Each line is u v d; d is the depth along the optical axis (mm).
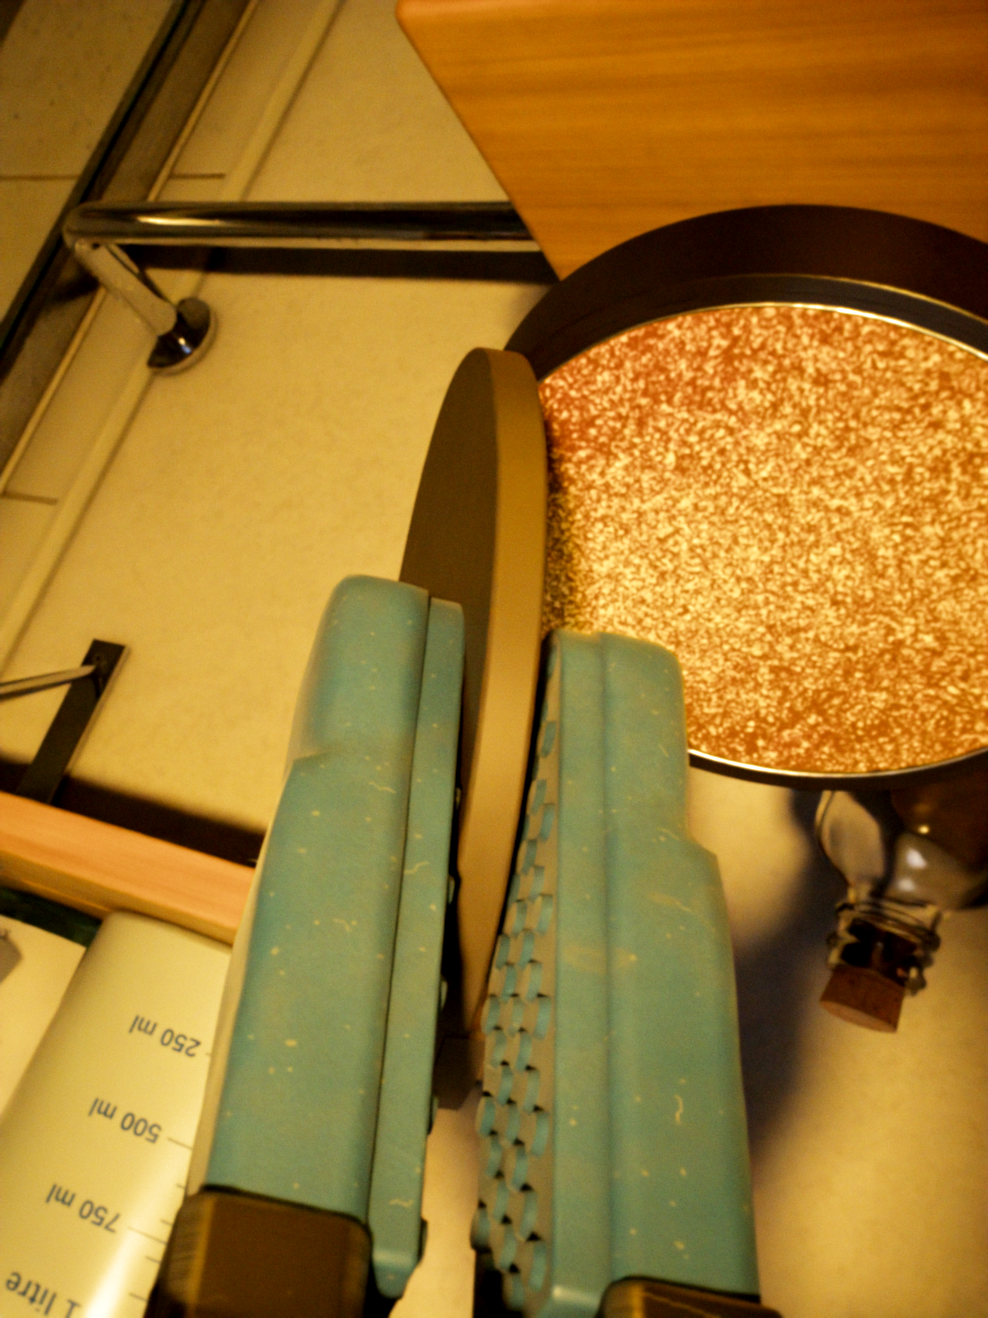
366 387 781
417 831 113
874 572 167
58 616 813
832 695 182
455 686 124
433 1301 564
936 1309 489
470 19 261
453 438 151
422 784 117
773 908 568
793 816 579
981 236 259
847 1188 516
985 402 149
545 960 111
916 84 236
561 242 307
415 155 839
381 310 799
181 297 868
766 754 192
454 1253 568
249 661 738
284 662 727
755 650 180
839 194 264
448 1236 572
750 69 246
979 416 151
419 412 756
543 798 123
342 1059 98
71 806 751
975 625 168
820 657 178
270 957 103
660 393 160
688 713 191
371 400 775
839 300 146
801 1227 517
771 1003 553
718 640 181
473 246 650
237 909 456
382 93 874
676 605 179
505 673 117
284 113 904
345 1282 88
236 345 840
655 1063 103
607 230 297
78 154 972
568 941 110
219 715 732
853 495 161
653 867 115
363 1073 98
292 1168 93
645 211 288
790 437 159
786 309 149
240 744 718
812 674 180
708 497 167
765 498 165
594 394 162
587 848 116
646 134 269
